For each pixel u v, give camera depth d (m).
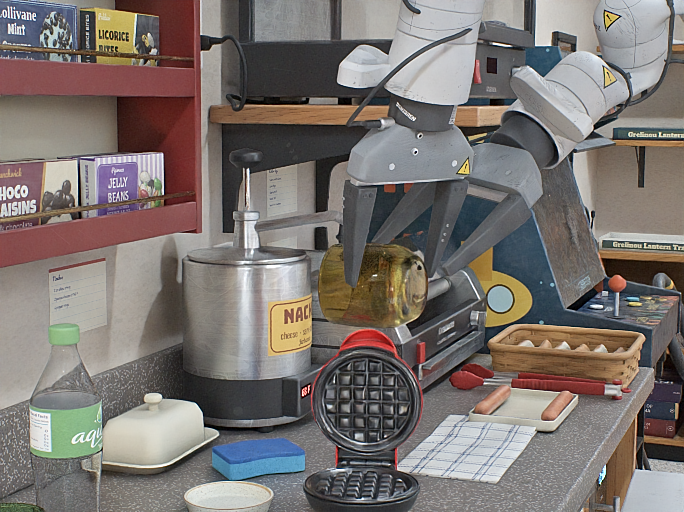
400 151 1.056
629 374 1.978
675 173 4.935
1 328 1.419
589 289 2.569
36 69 1.246
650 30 1.228
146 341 1.727
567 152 1.206
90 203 1.417
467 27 1.017
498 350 1.988
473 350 2.158
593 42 4.824
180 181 1.584
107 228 1.385
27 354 1.468
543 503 1.402
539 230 2.327
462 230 2.379
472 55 1.037
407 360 1.800
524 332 2.169
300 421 1.754
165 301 1.771
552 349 1.953
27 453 1.445
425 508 1.383
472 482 1.478
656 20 1.224
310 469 1.526
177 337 1.810
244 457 1.481
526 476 1.502
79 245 1.334
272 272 1.661
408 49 1.025
